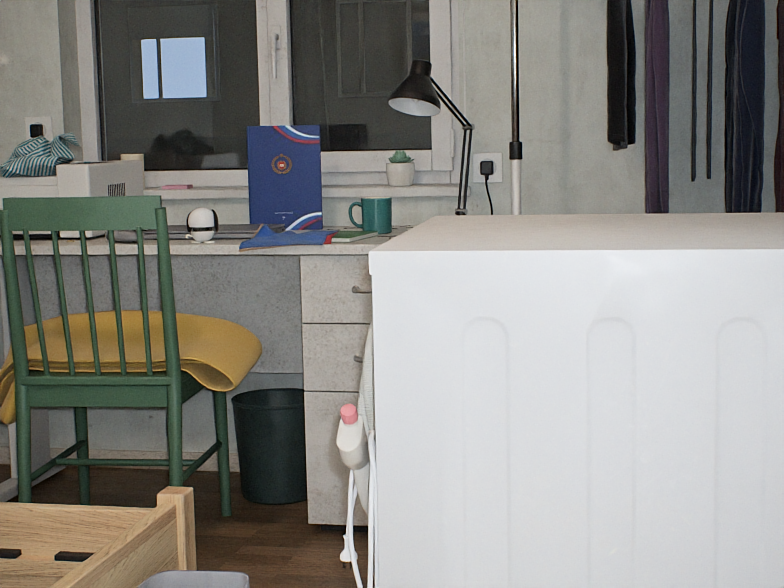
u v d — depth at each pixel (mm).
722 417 1587
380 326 1637
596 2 3674
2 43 4043
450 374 1631
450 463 1645
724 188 3667
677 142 3677
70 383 3164
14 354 3170
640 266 1577
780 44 3344
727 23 3517
